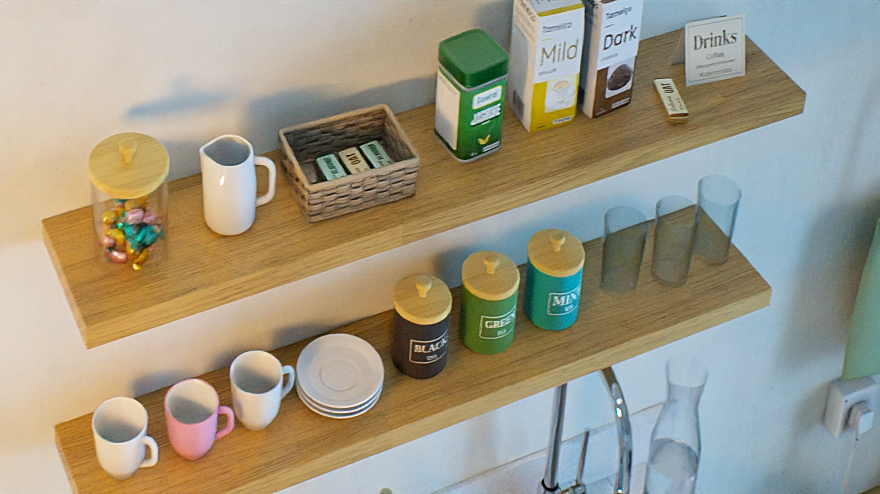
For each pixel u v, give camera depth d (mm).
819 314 2964
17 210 2151
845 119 2775
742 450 3033
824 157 2792
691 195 2690
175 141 2212
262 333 2418
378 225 2167
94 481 2244
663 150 2320
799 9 2619
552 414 2673
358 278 2454
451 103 2252
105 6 2082
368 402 2325
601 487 2860
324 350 2400
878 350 2943
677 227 2655
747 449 3038
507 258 2442
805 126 2740
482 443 2721
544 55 2268
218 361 2404
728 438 3000
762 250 2823
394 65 2318
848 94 2753
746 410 2988
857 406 3041
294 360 2421
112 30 2100
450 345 2448
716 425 2969
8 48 2048
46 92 2097
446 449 2690
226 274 2092
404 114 2351
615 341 2457
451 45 2256
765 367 2960
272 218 2176
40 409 2301
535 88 2287
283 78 2245
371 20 2268
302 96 2272
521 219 2548
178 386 2282
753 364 2942
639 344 2469
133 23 2109
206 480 2247
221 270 2098
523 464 2768
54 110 2112
